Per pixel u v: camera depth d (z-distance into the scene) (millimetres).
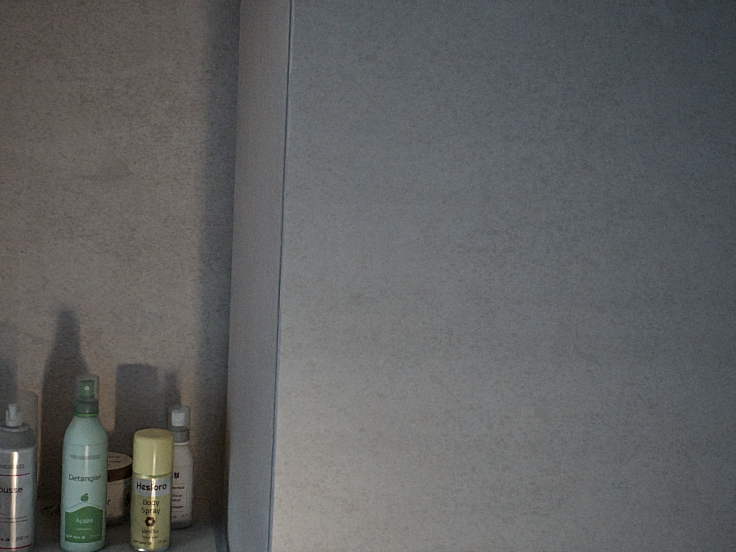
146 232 1836
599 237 1307
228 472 1811
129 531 1783
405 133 1268
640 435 1347
